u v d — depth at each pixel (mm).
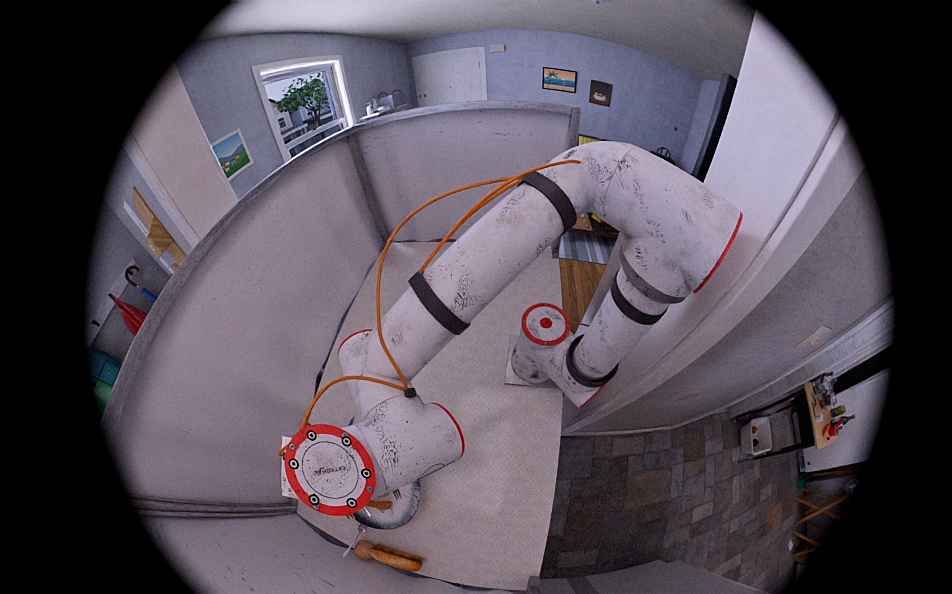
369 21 613
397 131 633
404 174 796
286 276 534
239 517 184
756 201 111
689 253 159
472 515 474
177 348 162
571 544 816
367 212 927
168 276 457
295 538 277
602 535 818
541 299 872
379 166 766
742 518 512
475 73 1919
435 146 700
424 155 738
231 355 327
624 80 1565
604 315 332
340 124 1415
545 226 230
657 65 1163
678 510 783
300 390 597
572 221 242
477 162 739
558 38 1296
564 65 1637
